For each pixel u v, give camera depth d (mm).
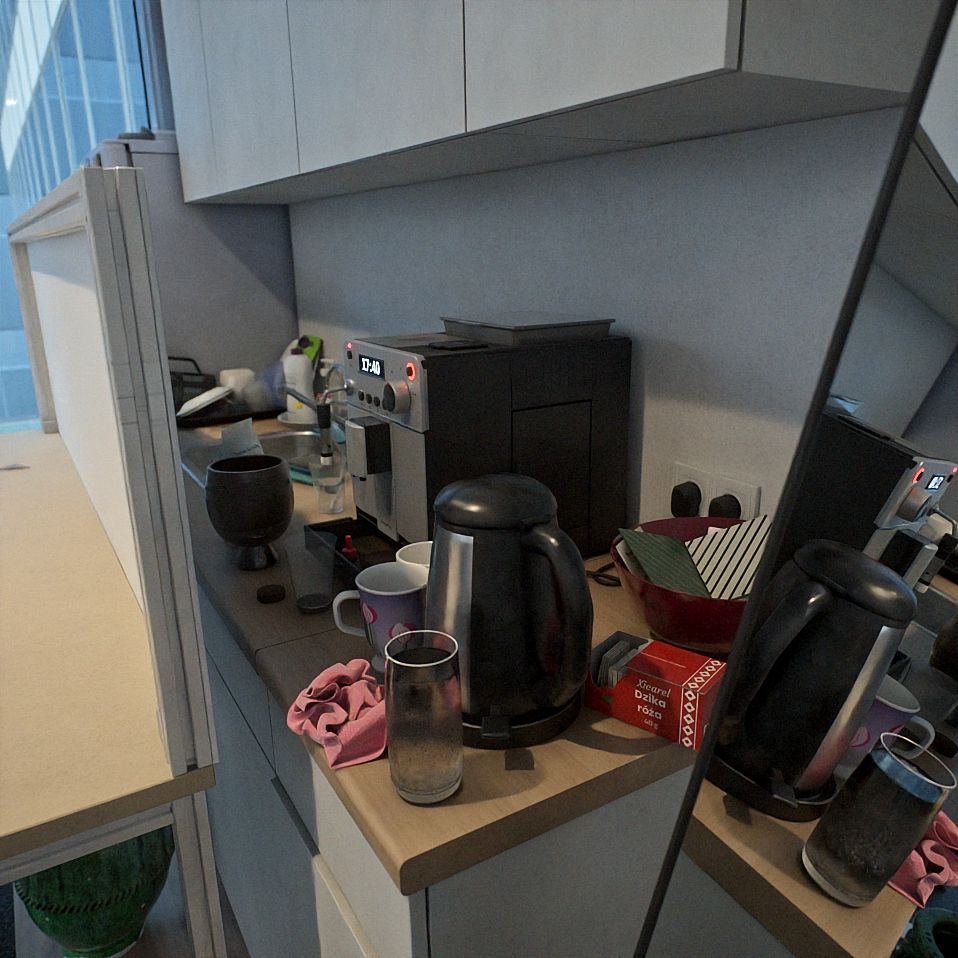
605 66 723
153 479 720
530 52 813
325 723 746
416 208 1727
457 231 1594
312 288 2366
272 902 1180
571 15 751
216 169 1913
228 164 1818
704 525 1046
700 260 1064
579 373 1124
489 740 759
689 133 978
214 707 1357
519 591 739
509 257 1451
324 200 2173
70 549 1398
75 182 677
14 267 2187
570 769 733
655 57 671
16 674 988
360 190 1877
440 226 1650
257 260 2427
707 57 625
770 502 1029
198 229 2321
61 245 1306
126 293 673
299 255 2417
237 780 1274
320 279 2297
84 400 1414
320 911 885
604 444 1179
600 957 799
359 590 874
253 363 2495
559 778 721
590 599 696
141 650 1041
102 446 1268
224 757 1350
